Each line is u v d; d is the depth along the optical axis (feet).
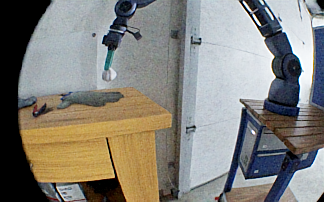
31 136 0.581
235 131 4.060
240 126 2.710
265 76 4.278
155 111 1.155
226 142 3.969
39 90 1.423
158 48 2.593
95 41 1.775
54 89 1.585
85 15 1.742
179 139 3.012
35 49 1.215
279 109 1.832
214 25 2.853
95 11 1.814
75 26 1.710
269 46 1.883
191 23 2.582
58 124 0.742
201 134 3.395
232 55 3.305
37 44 1.215
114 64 2.270
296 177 3.731
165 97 2.911
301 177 3.645
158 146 3.096
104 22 1.968
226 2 2.859
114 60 2.252
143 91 2.657
